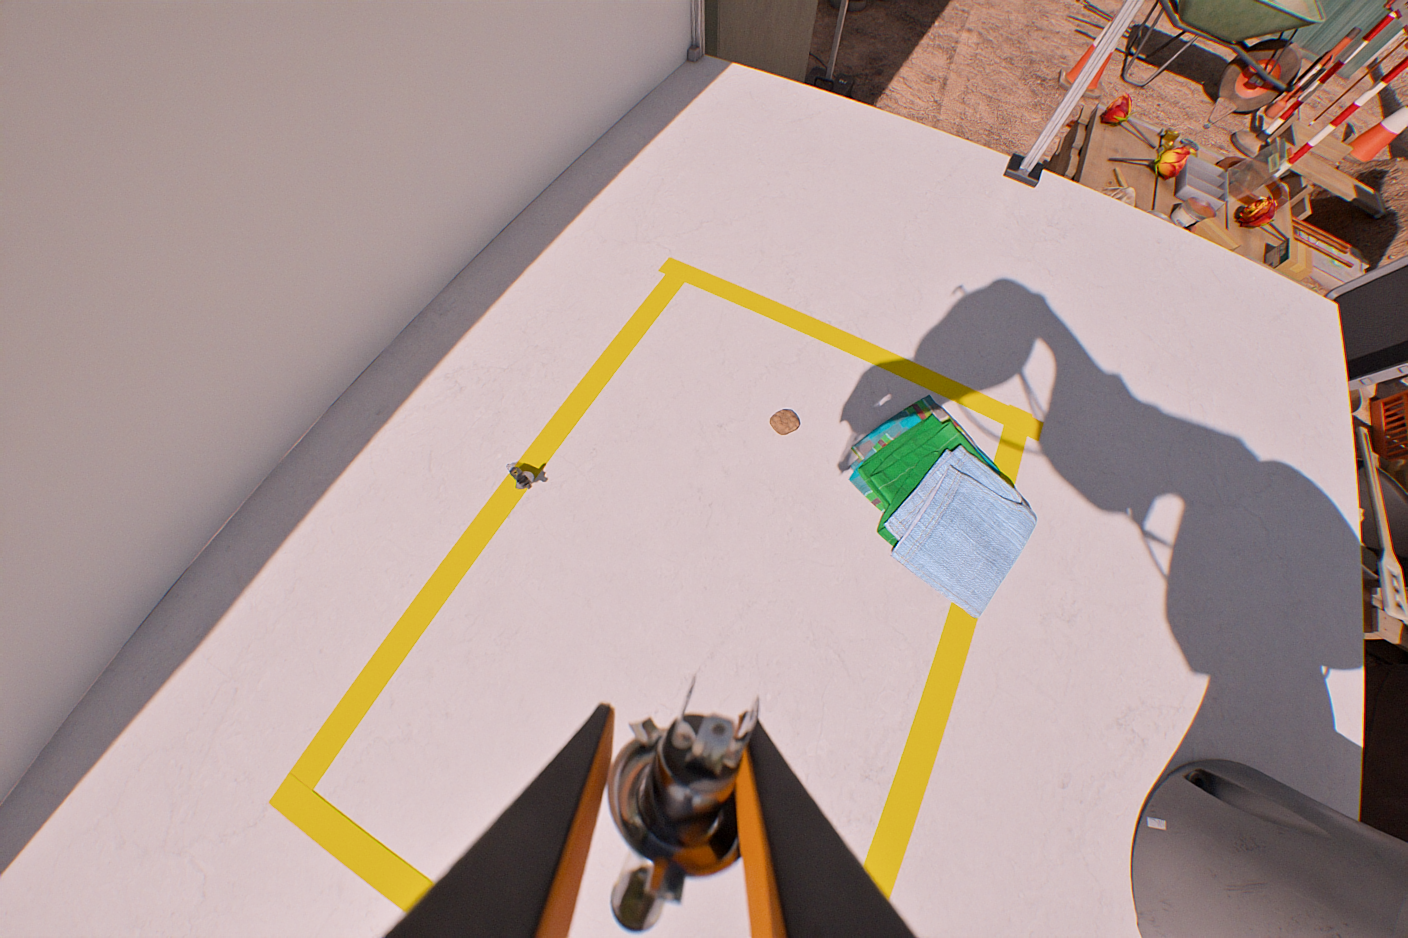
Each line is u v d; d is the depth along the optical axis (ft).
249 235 1.168
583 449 1.593
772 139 2.246
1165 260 2.023
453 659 1.339
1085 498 1.564
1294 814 0.987
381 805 1.198
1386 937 0.704
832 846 0.245
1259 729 1.294
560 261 1.910
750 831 0.282
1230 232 3.484
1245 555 1.499
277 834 1.162
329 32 1.088
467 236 1.826
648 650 1.360
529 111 1.782
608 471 1.564
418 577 1.423
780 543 1.485
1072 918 1.126
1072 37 8.139
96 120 0.808
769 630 1.387
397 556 1.446
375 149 1.349
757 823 0.265
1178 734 1.291
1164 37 8.465
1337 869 0.831
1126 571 1.471
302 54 1.064
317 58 1.096
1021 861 1.175
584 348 1.747
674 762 0.318
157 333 1.083
